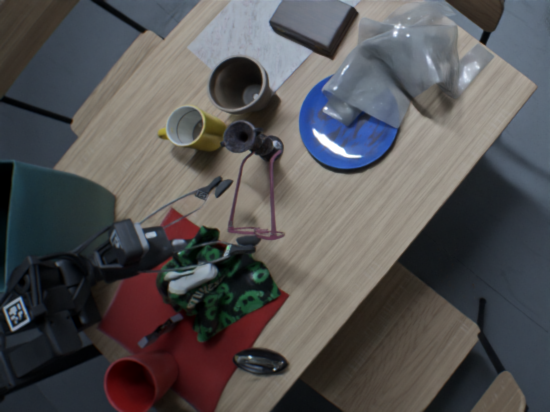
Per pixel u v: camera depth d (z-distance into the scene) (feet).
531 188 5.125
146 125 2.771
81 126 3.727
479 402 2.608
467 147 2.763
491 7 2.812
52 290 1.432
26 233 1.837
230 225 2.295
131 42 5.443
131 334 2.504
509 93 2.833
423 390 3.341
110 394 2.162
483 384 4.695
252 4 2.934
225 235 2.642
